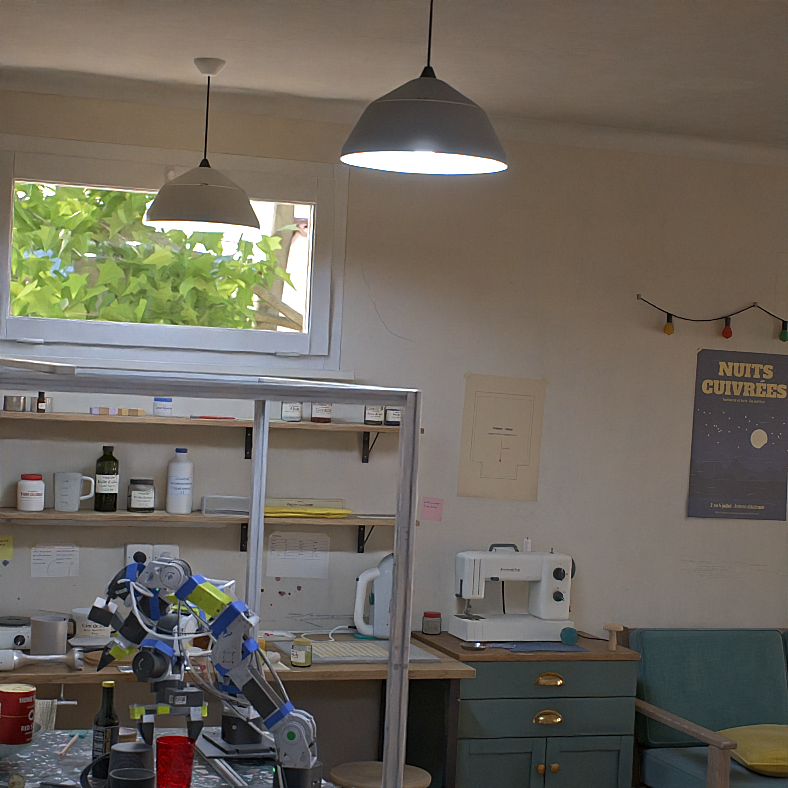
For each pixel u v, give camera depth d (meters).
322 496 5.659
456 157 3.635
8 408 5.186
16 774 3.468
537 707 5.432
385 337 5.714
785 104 5.230
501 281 5.844
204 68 4.936
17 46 4.899
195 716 3.577
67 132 5.353
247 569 4.168
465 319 5.805
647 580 6.059
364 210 5.677
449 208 5.774
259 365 5.577
